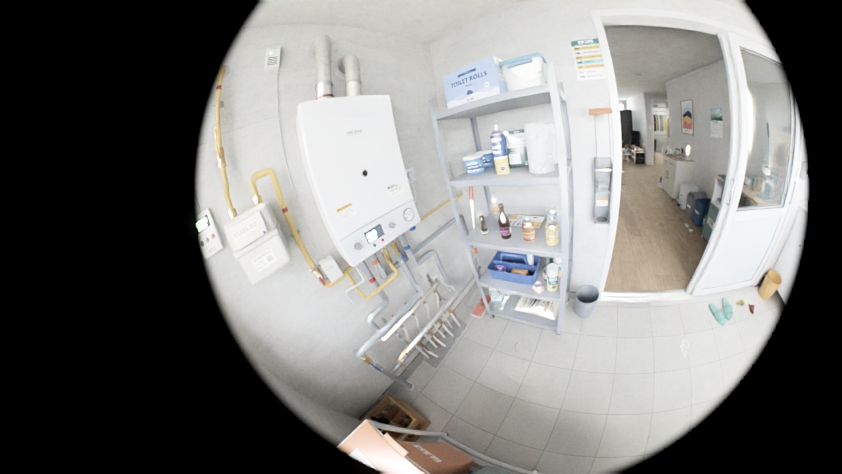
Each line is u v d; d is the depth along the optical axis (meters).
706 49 0.720
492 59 0.688
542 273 1.159
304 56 0.361
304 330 0.338
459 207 1.500
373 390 0.498
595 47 0.702
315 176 0.407
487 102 0.690
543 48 0.819
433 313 1.136
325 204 0.441
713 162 1.435
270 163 0.331
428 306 1.015
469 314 1.386
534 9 0.728
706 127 1.490
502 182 0.798
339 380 0.358
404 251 0.987
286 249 0.321
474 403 0.620
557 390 0.650
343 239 0.499
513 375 0.812
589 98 0.832
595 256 1.144
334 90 0.561
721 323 0.452
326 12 0.316
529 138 0.743
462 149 1.295
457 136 1.273
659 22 0.496
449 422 0.470
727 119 0.991
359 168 0.568
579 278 1.268
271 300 0.247
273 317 0.222
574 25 0.692
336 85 0.564
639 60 1.591
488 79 0.734
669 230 1.768
